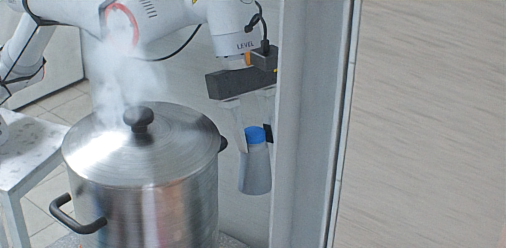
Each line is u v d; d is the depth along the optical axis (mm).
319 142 768
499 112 544
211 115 1369
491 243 603
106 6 924
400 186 653
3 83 1460
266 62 880
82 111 3571
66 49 3671
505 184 568
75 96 3734
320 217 819
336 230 740
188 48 1320
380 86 620
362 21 603
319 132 762
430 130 602
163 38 1346
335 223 738
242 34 932
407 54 585
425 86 586
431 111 593
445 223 633
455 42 547
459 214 617
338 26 682
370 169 671
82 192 810
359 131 660
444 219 632
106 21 932
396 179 653
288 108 740
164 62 1375
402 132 625
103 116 904
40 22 1316
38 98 3702
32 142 1529
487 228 600
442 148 601
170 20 948
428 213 642
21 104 3519
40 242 2548
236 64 951
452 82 565
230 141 1372
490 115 552
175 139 844
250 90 972
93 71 1520
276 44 1196
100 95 1537
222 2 919
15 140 1534
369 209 694
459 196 609
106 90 1516
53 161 1500
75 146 836
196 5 951
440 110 586
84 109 3592
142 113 841
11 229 1411
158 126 870
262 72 980
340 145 685
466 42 540
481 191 589
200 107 1376
